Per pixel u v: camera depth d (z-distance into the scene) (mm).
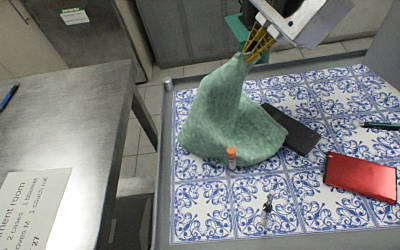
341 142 460
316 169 436
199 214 422
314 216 389
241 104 555
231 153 396
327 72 577
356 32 1797
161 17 1669
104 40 1610
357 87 535
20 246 389
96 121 537
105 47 1654
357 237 362
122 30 1557
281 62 597
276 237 381
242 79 411
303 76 582
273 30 333
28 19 1511
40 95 631
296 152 458
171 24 1715
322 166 438
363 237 361
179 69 2016
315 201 403
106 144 492
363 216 377
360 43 1843
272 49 1943
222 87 397
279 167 450
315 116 506
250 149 468
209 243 391
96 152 483
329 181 408
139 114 762
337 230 372
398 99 498
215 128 444
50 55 1734
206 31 1771
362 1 1607
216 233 398
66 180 453
